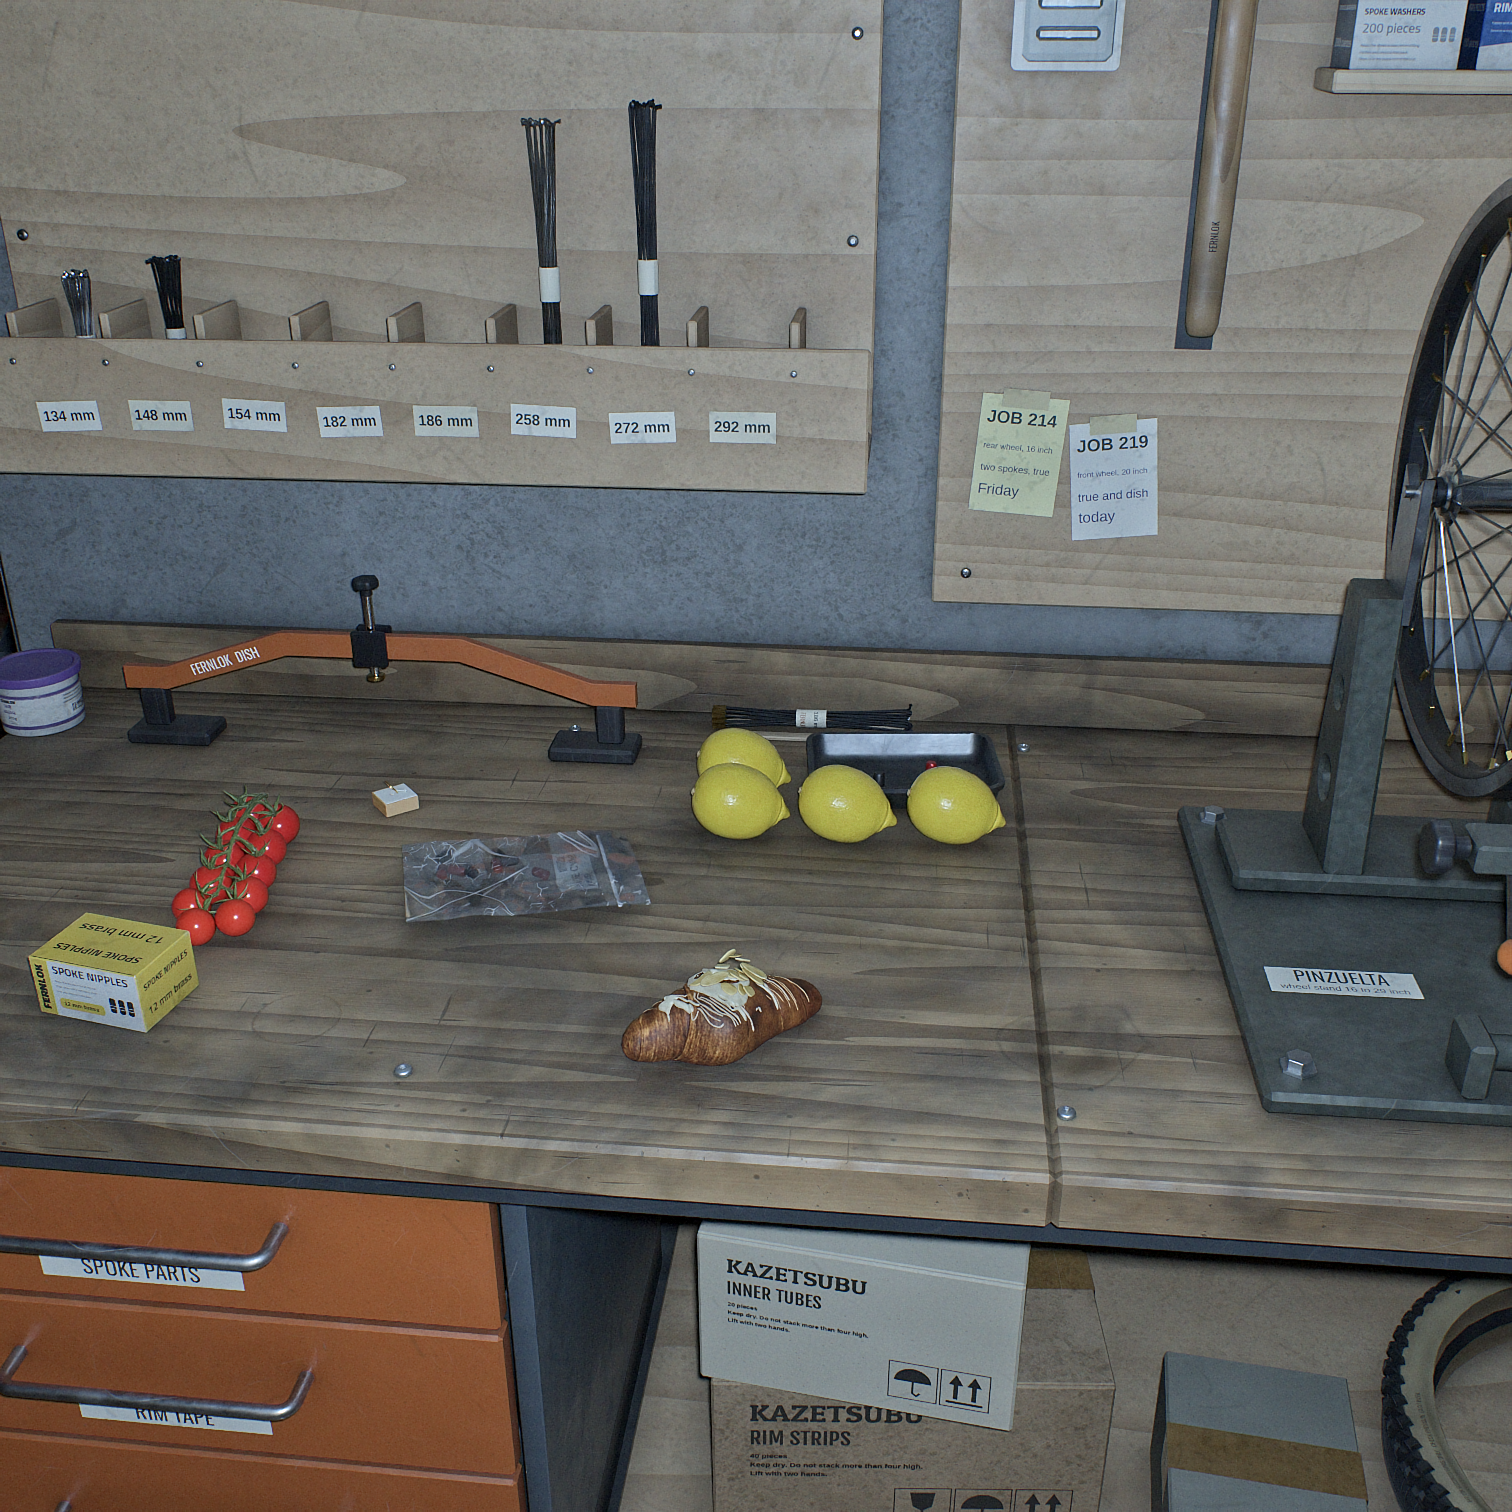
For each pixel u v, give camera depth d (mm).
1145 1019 1048
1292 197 1259
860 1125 950
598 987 1086
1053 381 1343
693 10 1248
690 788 1364
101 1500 1210
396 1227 1053
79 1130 971
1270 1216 901
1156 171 1262
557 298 1321
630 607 1491
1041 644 1463
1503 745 1437
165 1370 1139
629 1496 1431
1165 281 1298
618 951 1127
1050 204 1282
